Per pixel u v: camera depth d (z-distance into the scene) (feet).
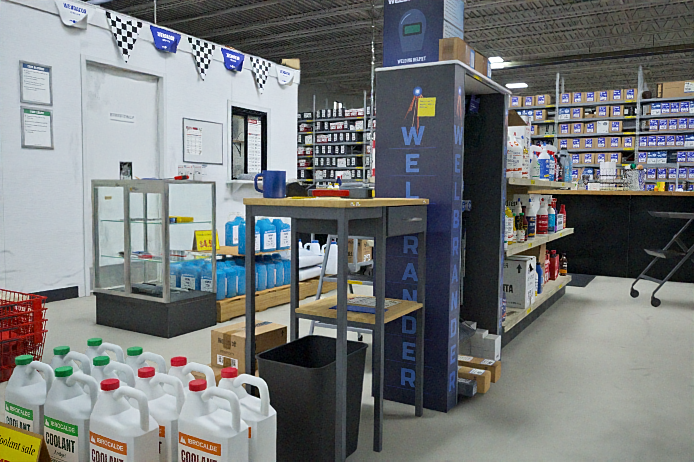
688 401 8.320
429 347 7.848
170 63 17.979
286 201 5.995
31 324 9.431
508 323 10.697
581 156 28.559
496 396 8.428
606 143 27.845
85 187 15.556
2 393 8.306
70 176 15.202
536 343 11.398
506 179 10.349
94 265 12.373
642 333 12.314
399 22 8.120
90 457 4.669
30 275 14.377
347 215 5.706
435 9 7.824
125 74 16.805
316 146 36.426
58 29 14.732
